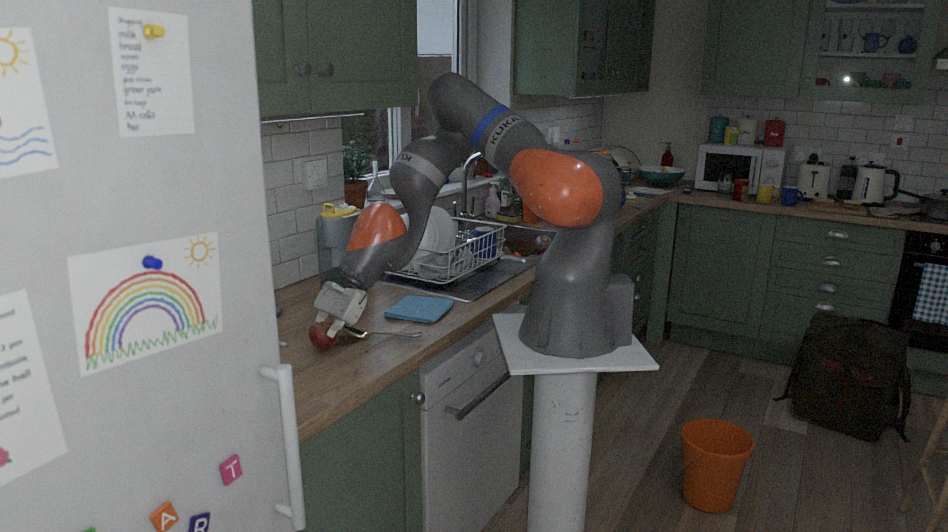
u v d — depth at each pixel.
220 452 0.944
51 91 0.656
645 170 3.899
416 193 1.535
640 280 3.353
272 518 1.066
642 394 3.186
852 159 3.431
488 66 3.028
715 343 3.685
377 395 1.451
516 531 2.217
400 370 1.445
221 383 0.926
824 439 2.785
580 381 1.475
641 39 3.923
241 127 0.884
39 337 0.686
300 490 1.026
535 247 2.619
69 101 0.674
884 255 3.069
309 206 1.971
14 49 0.617
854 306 3.197
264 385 1.003
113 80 0.713
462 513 1.917
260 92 1.341
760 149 3.407
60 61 0.659
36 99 0.644
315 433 1.220
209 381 0.906
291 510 1.038
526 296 2.107
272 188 1.827
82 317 0.726
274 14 1.347
